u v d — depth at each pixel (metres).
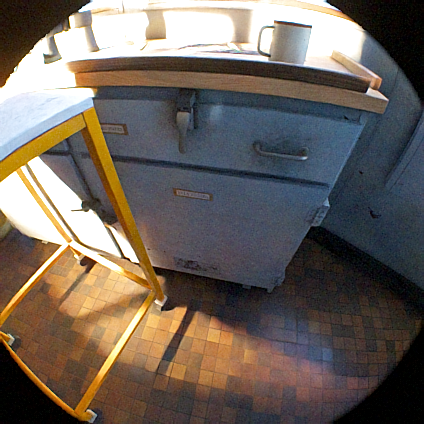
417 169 0.622
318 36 0.589
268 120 0.408
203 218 0.670
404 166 0.651
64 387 0.705
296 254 1.152
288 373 0.774
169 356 0.818
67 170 0.635
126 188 0.641
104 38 0.808
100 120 0.482
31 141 0.243
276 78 0.352
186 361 0.808
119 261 1.111
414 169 0.630
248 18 0.621
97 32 0.794
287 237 0.654
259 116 0.406
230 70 0.356
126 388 0.731
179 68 0.369
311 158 0.447
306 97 0.359
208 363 0.804
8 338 0.717
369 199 0.879
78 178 0.654
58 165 0.626
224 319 0.923
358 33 0.528
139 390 0.730
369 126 0.721
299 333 0.878
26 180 0.672
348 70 0.462
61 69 0.400
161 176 0.576
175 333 0.880
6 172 0.224
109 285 1.019
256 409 0.692
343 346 0.831
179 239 0.790
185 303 0.969
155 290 0.788
